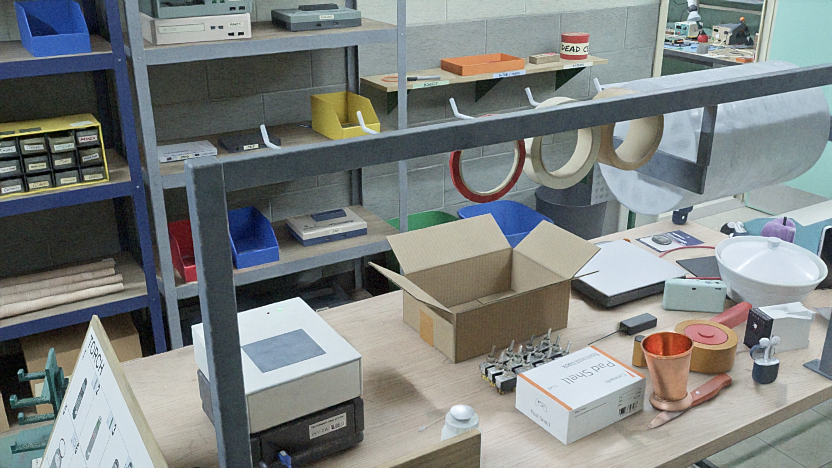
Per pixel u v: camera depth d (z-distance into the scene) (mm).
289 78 2971
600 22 3651
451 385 1373
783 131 1184
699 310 1612
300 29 2596
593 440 1232
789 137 1193
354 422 1198
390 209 3399
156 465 845
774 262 1588
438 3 3189
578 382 1268
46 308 2446
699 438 1235
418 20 3168
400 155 788
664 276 1684
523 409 1294
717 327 1448
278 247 2756
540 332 1522
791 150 1208
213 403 788
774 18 4347
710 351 1378
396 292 1702
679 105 970
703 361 1389
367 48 3094
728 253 1651
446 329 1431
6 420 2493
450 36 3268
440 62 3284
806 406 1349
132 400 944
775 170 1217
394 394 1349
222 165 692
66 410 1132
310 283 3317
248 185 716
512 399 1334
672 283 1600
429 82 3023
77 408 1095
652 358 1269
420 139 794
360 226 2957
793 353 1467
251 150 2682
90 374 1085
